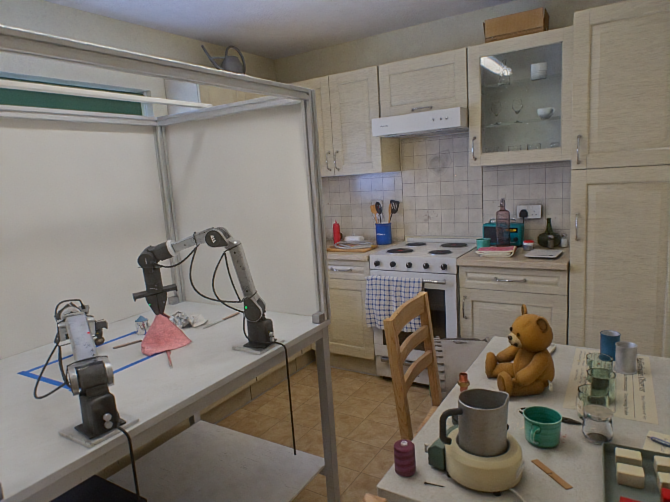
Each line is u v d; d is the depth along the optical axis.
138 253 2.195
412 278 2.960
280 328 1.851
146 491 1.932
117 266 2.105
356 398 3.097
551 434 1.164
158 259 1.621
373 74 3.222
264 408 3.047
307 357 3.691
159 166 2.261
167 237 2.320
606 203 2.393
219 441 2.267
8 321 1.738
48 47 0.967
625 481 1.019
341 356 3.554
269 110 1.911
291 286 2.014
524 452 1.169
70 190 1.917
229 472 2.020
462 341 2.512
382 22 3.217
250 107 1.909
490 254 2.817
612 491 1.007
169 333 1.731
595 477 1.060
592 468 1.091
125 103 2.954
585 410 1.194
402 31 3.387
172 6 2.668
